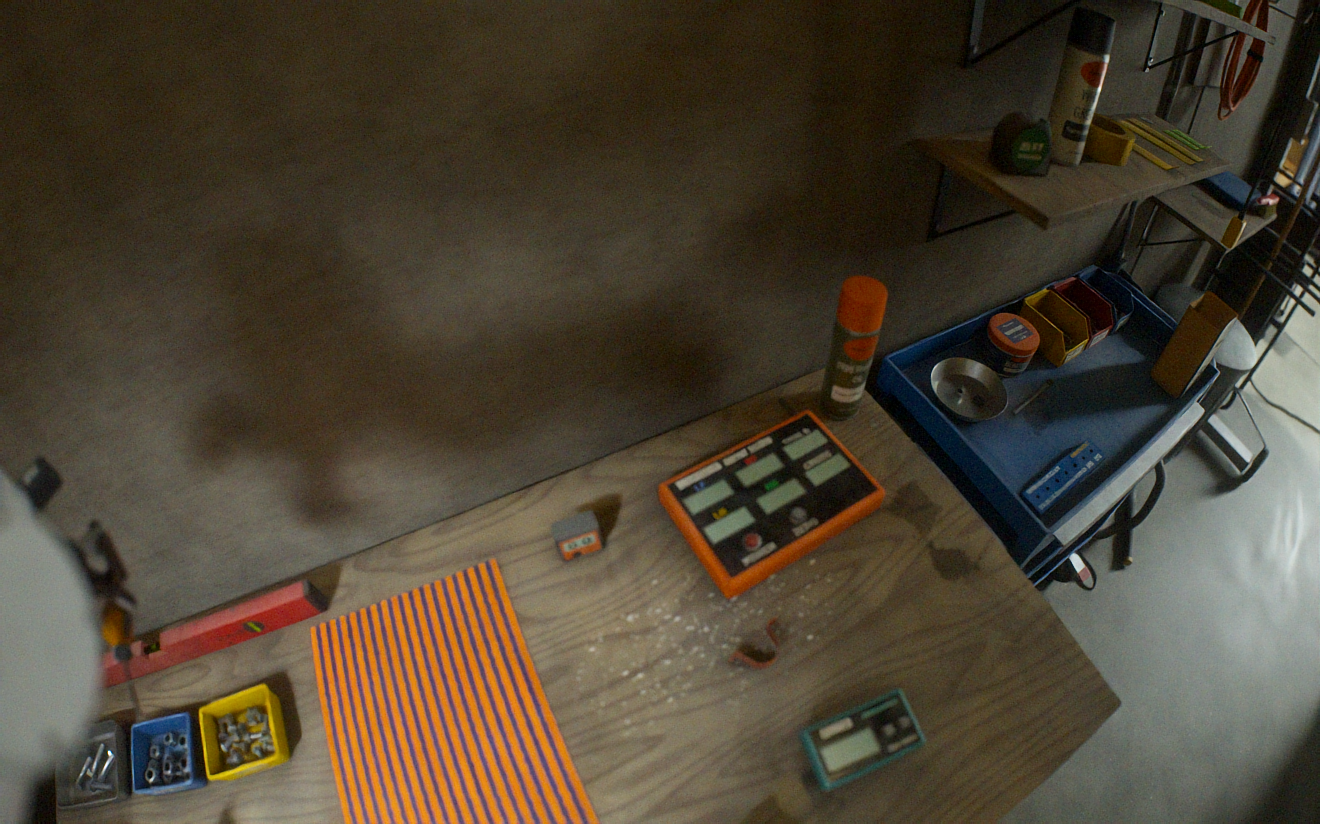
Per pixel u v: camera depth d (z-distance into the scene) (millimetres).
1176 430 926
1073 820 1079
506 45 457
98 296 399
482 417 745
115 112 316
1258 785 951
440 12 411
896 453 855
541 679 660
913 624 676
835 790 551
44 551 136
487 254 596
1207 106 1060
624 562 764
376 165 478
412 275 571
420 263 566
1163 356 968
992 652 636
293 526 712
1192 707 1192
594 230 635
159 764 533
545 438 824
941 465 1011
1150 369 1031
